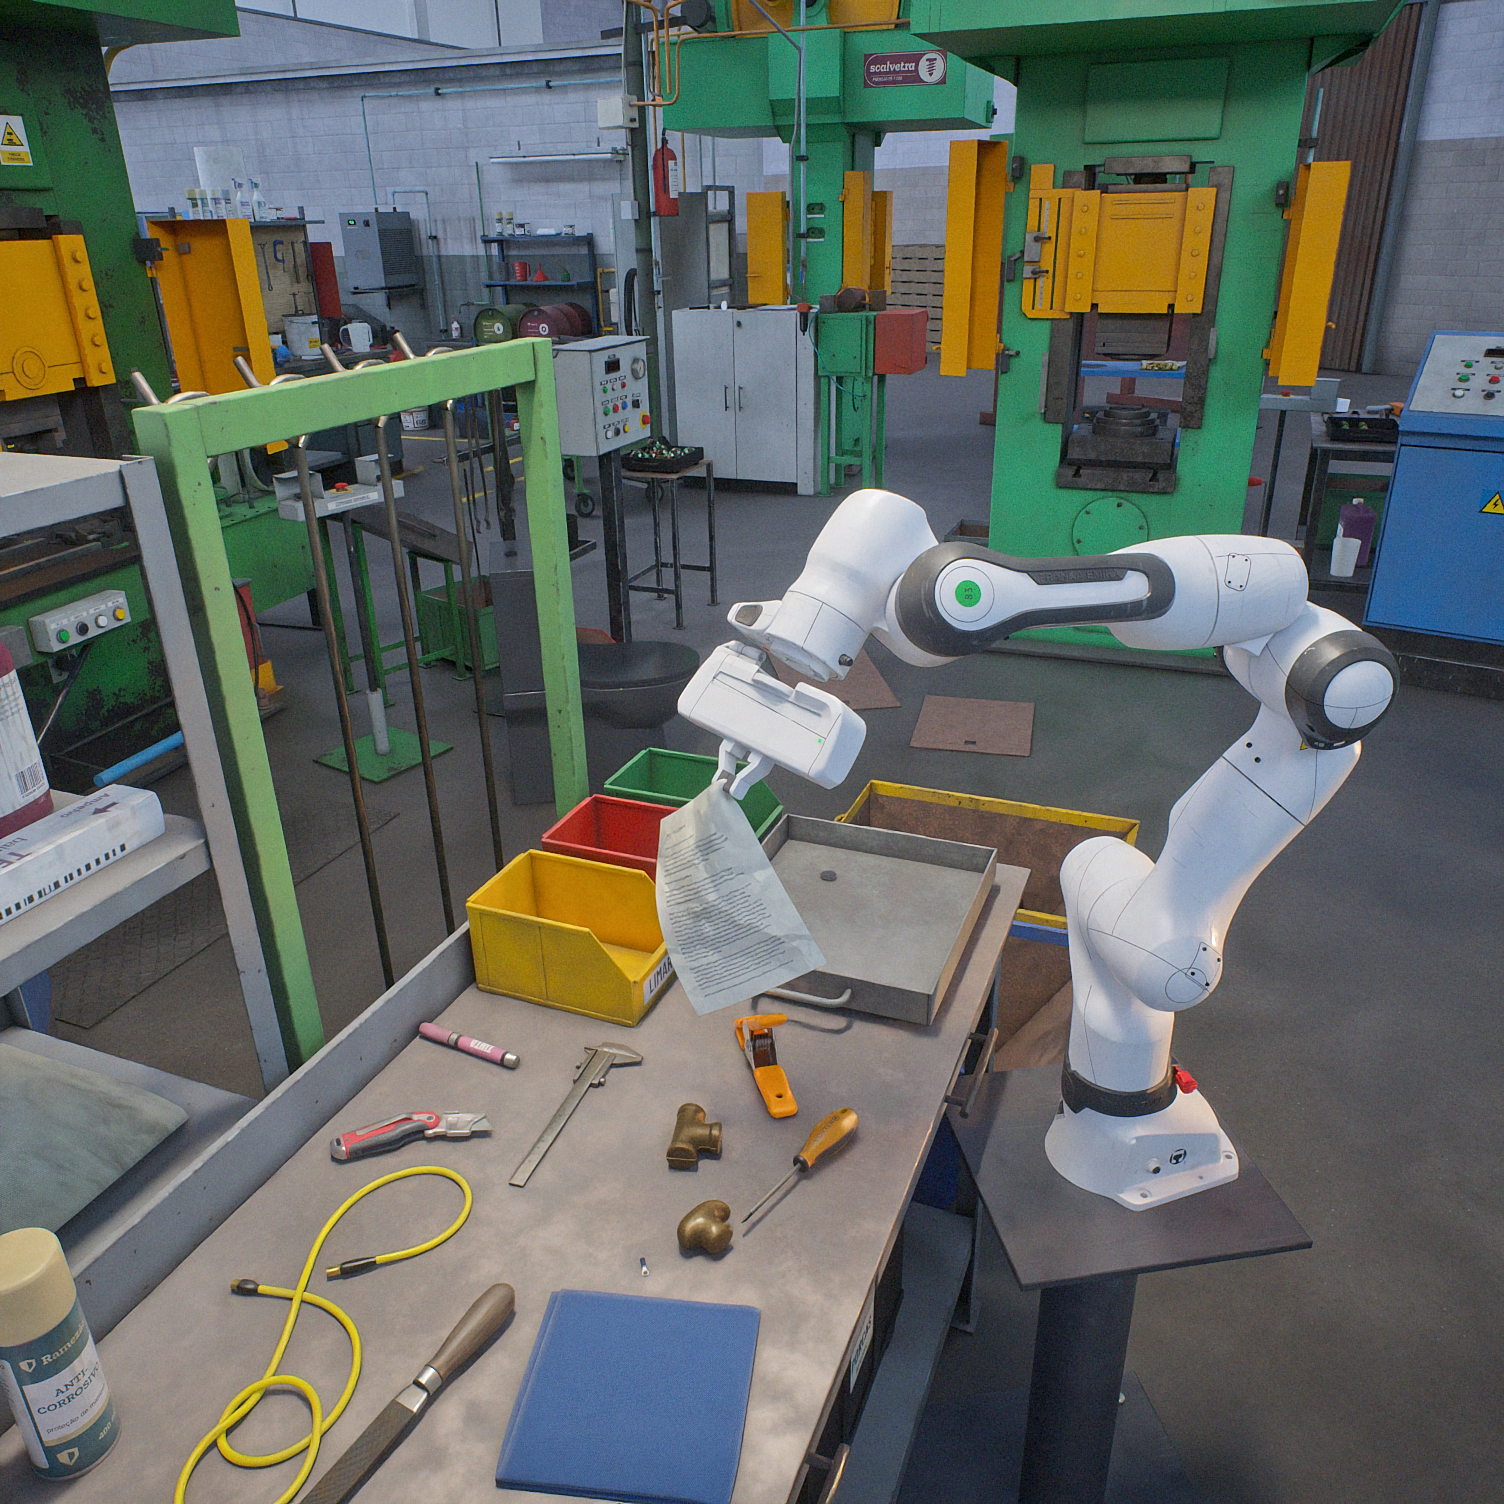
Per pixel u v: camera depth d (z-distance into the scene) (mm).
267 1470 939
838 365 7707
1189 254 4424
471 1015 1468
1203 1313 2095
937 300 15532
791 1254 1123
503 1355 1029
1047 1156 1461
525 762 3897
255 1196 1203
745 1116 1295
